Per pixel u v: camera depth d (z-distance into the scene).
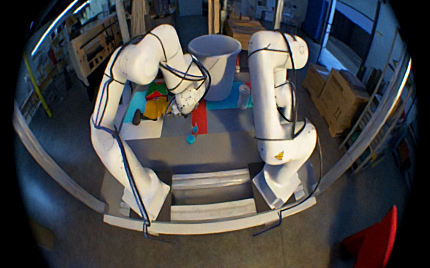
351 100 1.242
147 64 0.260
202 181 0.519
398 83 0.099
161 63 0.333
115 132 0.273
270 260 0.919
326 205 1.140
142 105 0.827
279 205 0.417
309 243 0.945
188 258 0.952
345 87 1.334
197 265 0.920
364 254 0.367
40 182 0.948
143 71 0.260
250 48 0.290
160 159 0.614
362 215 0.923
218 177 0.537
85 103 2.181
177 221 0.463
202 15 5.773
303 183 0.539
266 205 0.456
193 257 0.960
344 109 1.398
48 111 1.895
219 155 0.633
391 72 1.367
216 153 0.638
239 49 0.652
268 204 0.457
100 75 2.237
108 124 0.314
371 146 0.916
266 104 0.269
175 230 0.445
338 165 0.376
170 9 2.456
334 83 1.560
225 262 0.940
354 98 1.187
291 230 1.058
